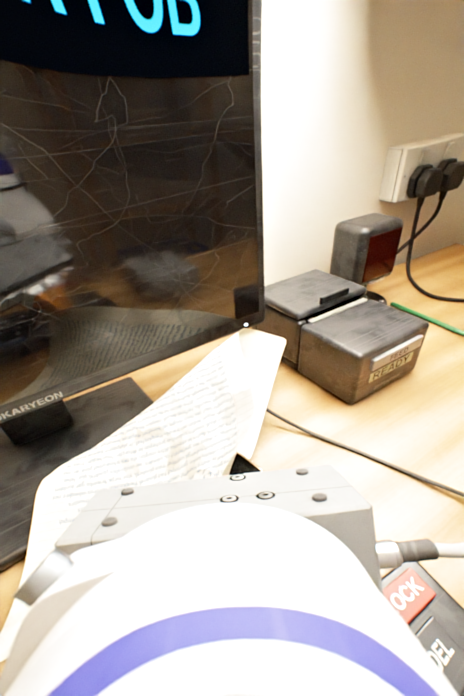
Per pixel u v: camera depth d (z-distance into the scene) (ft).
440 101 1.919
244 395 1.030
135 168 0.845
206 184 0.960
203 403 1.101
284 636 0.198
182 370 1.606
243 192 1.033
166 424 1.125
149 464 1.085
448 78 1.871
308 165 1.672
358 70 1.565
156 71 0.773
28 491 1.099
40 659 0.252
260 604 0.217
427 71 1.775
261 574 0.251
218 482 0.595
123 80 0.752
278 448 1.234
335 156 1.728
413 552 0.496
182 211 0.964
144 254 0.970
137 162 0.840
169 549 0.303
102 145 0.784
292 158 1.606
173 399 1.153
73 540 0.451
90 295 0.949
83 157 0.777
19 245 0.799
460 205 2.555
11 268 0.815
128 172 0.841
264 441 1.261
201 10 0.780
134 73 0.755
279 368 1.585
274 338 1.329
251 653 0.188
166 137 0.845
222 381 1.100
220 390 1.090
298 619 0.210
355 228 1.619
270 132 1.483
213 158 0.933
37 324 0.914
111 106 0.759
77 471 1.100
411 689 0.206
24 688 0.240
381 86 1.668
